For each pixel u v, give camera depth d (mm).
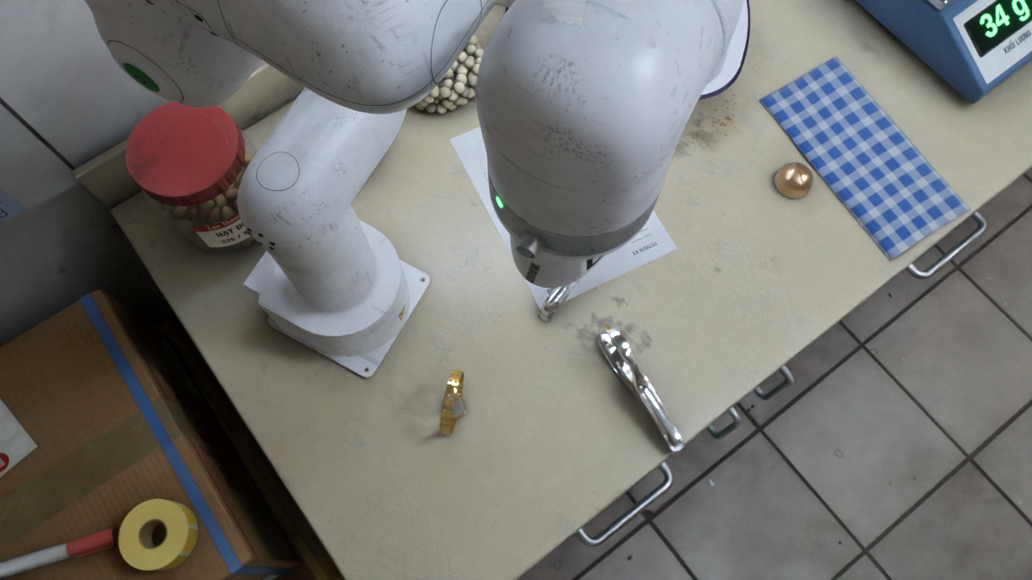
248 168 575
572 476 766
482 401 792
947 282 1696
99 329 859
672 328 819
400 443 777
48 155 782
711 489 1543
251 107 884
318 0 270
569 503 757
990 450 1570
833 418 1592
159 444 816
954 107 913
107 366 845
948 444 1574
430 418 786
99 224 907
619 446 776
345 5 269
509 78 255
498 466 769
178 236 855
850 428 1585
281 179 559
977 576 1488
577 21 249
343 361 800
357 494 760
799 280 837
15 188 788
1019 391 1612
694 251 849
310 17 273
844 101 912
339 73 283
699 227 859
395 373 802
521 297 831
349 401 792
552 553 1502
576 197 282
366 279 716
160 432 820
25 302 932
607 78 246
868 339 1652
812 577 1487
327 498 758
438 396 793
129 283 1032
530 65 250
